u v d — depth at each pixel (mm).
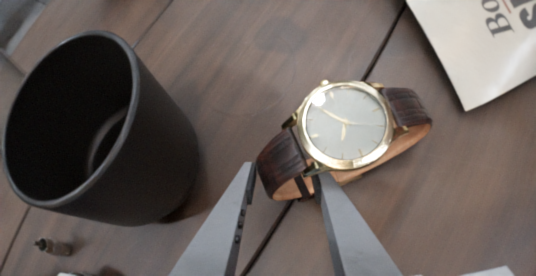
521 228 161
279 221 198
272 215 197
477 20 189
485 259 162
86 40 158
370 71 216
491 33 184
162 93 162
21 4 2109
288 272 184
